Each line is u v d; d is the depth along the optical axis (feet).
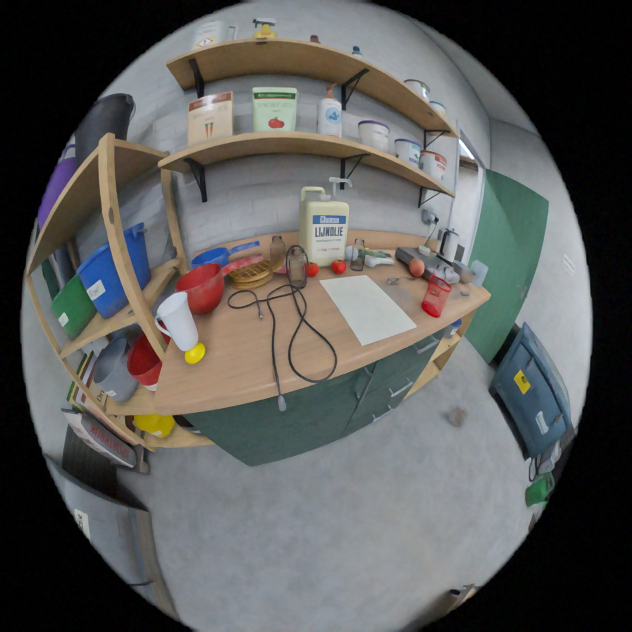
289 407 1.500
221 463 2.738
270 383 1.000
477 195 3.150
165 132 0.821
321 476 2.715
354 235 2.729
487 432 2.415
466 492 1.578
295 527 1.941
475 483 1.603
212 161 1.371
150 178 1.115
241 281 1.754
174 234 1.653
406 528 1.593
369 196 2.416
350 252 2.268
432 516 1.571
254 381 1.005
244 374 1.038
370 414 2.734
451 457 2.416
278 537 1.763
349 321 1.414
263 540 1.680
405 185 2.395
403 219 2.855
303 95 1.163
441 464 2.391
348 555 1.434
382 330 1.334
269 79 0.873
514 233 2.000
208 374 1.016
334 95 1.208
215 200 1.780
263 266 1.959
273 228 2.323
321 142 1.254
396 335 1.294
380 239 2.924
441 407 3.471
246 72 0.665
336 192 2.256
